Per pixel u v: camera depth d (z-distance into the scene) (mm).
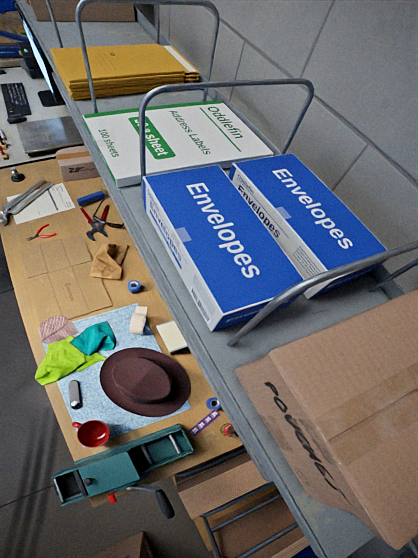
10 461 1581
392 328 277
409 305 292
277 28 494
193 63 777
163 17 811
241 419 352
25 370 1840
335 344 260
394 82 371
